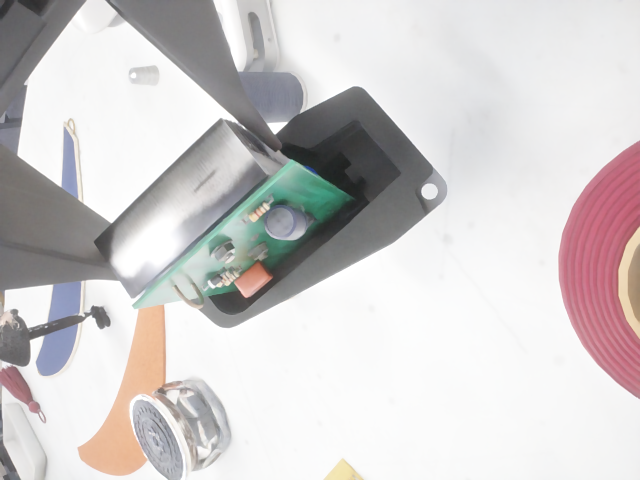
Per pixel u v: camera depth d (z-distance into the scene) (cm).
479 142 25.3
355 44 28.7
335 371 35.6
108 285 56.7
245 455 45.8
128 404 59.6
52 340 73.9
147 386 54.6
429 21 25.5
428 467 32.0
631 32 19.4
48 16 9.0
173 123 41.8
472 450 29.4
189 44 11.5
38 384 88.2
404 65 27.0
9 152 15.3
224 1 29.7
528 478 27.3
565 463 25.6
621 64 20.0
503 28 23.1
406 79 27.2
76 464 84.7
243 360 42.4
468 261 27.2
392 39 27.1
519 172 24.3
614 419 23.4
